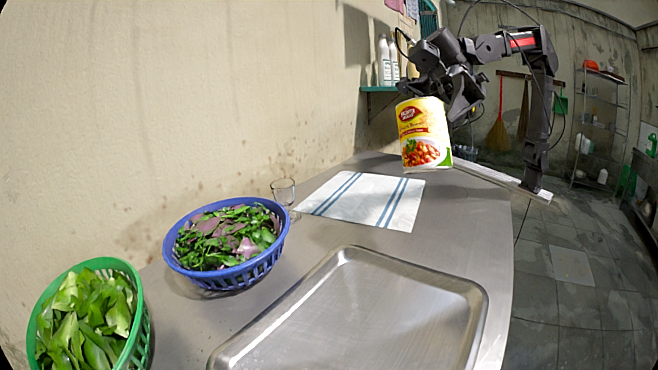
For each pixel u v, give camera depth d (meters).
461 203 0.531
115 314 0.166
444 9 2.276
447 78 0.341
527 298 0.877
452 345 0.211
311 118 0.734
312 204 0.585
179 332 0.235
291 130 0.674
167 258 0.277
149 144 0.358
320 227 0.490
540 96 0.403
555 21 1.477
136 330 0.144
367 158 0.907
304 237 0.460
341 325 0.266
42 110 0.144
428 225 0.463
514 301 0.895
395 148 1.376
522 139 2.470
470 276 0.313
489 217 0.458
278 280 0.350
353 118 0.935
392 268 0.350
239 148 0.543
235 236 0.341
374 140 1.125
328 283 0.340
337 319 0.276
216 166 0.499
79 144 0.232
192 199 0.461
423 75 0.657
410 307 0.281
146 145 0.353
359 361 0.214
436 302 0.281
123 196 0.325
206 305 0.291
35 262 0.135
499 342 0.192
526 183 0.513
